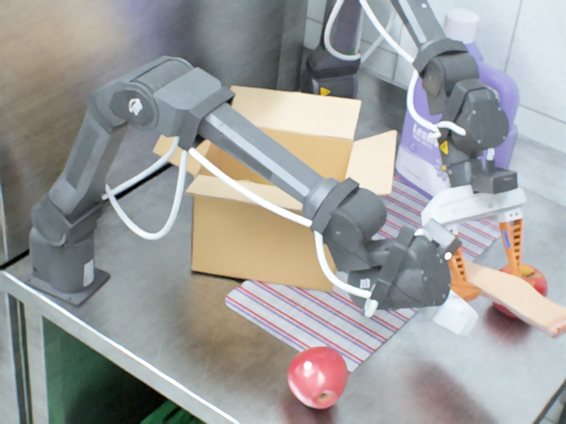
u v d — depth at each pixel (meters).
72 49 1.429
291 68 1.943
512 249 1.384
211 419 1.331
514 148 1.753
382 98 1.875
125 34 1.508
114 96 1.193
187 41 1.640
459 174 1.355
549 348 1.462
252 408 1.323
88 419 1.866
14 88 1.368
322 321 1.461
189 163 1.445
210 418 1.332
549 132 1.711
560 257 1.633
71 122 1.491
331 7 1.634
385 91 1.864
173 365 1.371
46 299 1.452
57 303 1.447
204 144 1.494
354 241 1.107
